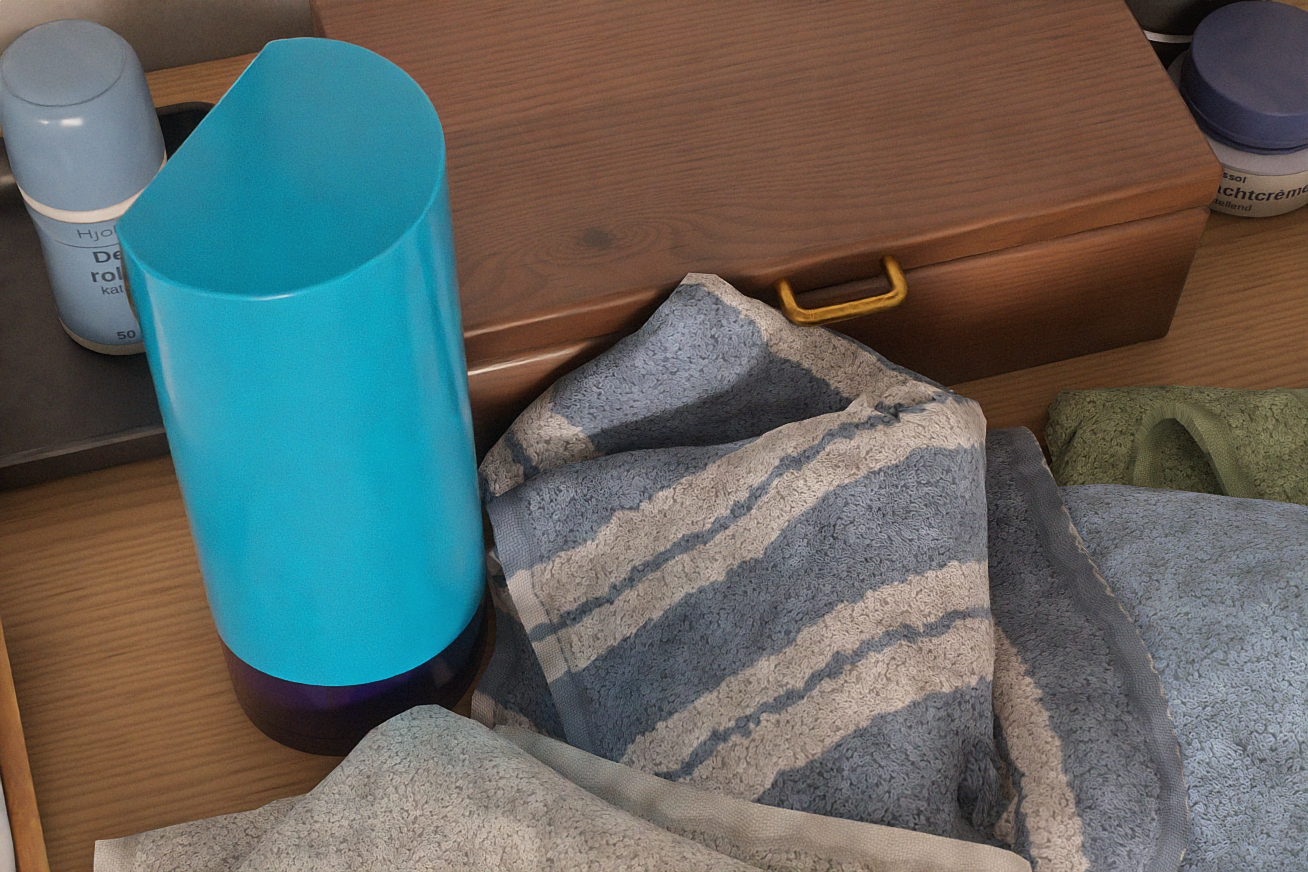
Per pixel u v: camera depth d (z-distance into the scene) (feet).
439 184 1.503
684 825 1.765
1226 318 2.290
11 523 2.107
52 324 2.232
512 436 1.998
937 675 1.755
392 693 1.897
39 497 2.125
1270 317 2.292
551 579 1.921
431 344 1.588
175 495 2.130
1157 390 2.155
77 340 2.208
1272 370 2.251
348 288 1.461
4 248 2.289
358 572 1.727
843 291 2.045
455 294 1.619
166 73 2.459
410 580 1.776
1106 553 1.928
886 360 2.048
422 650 1.870
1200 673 1.780
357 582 1.737
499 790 1.774
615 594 1.908
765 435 1.888
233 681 1.958
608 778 1.835
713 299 1.932
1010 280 2.104
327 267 1.455
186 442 1.613
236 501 1.643
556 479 1.934
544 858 1.715
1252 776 1.730
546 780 1.783
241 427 1.559
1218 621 1.797
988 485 2.020
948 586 1.795
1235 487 2.033
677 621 1.864
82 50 1.966
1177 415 2.052
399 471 1.655
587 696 1.902
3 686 1.872
